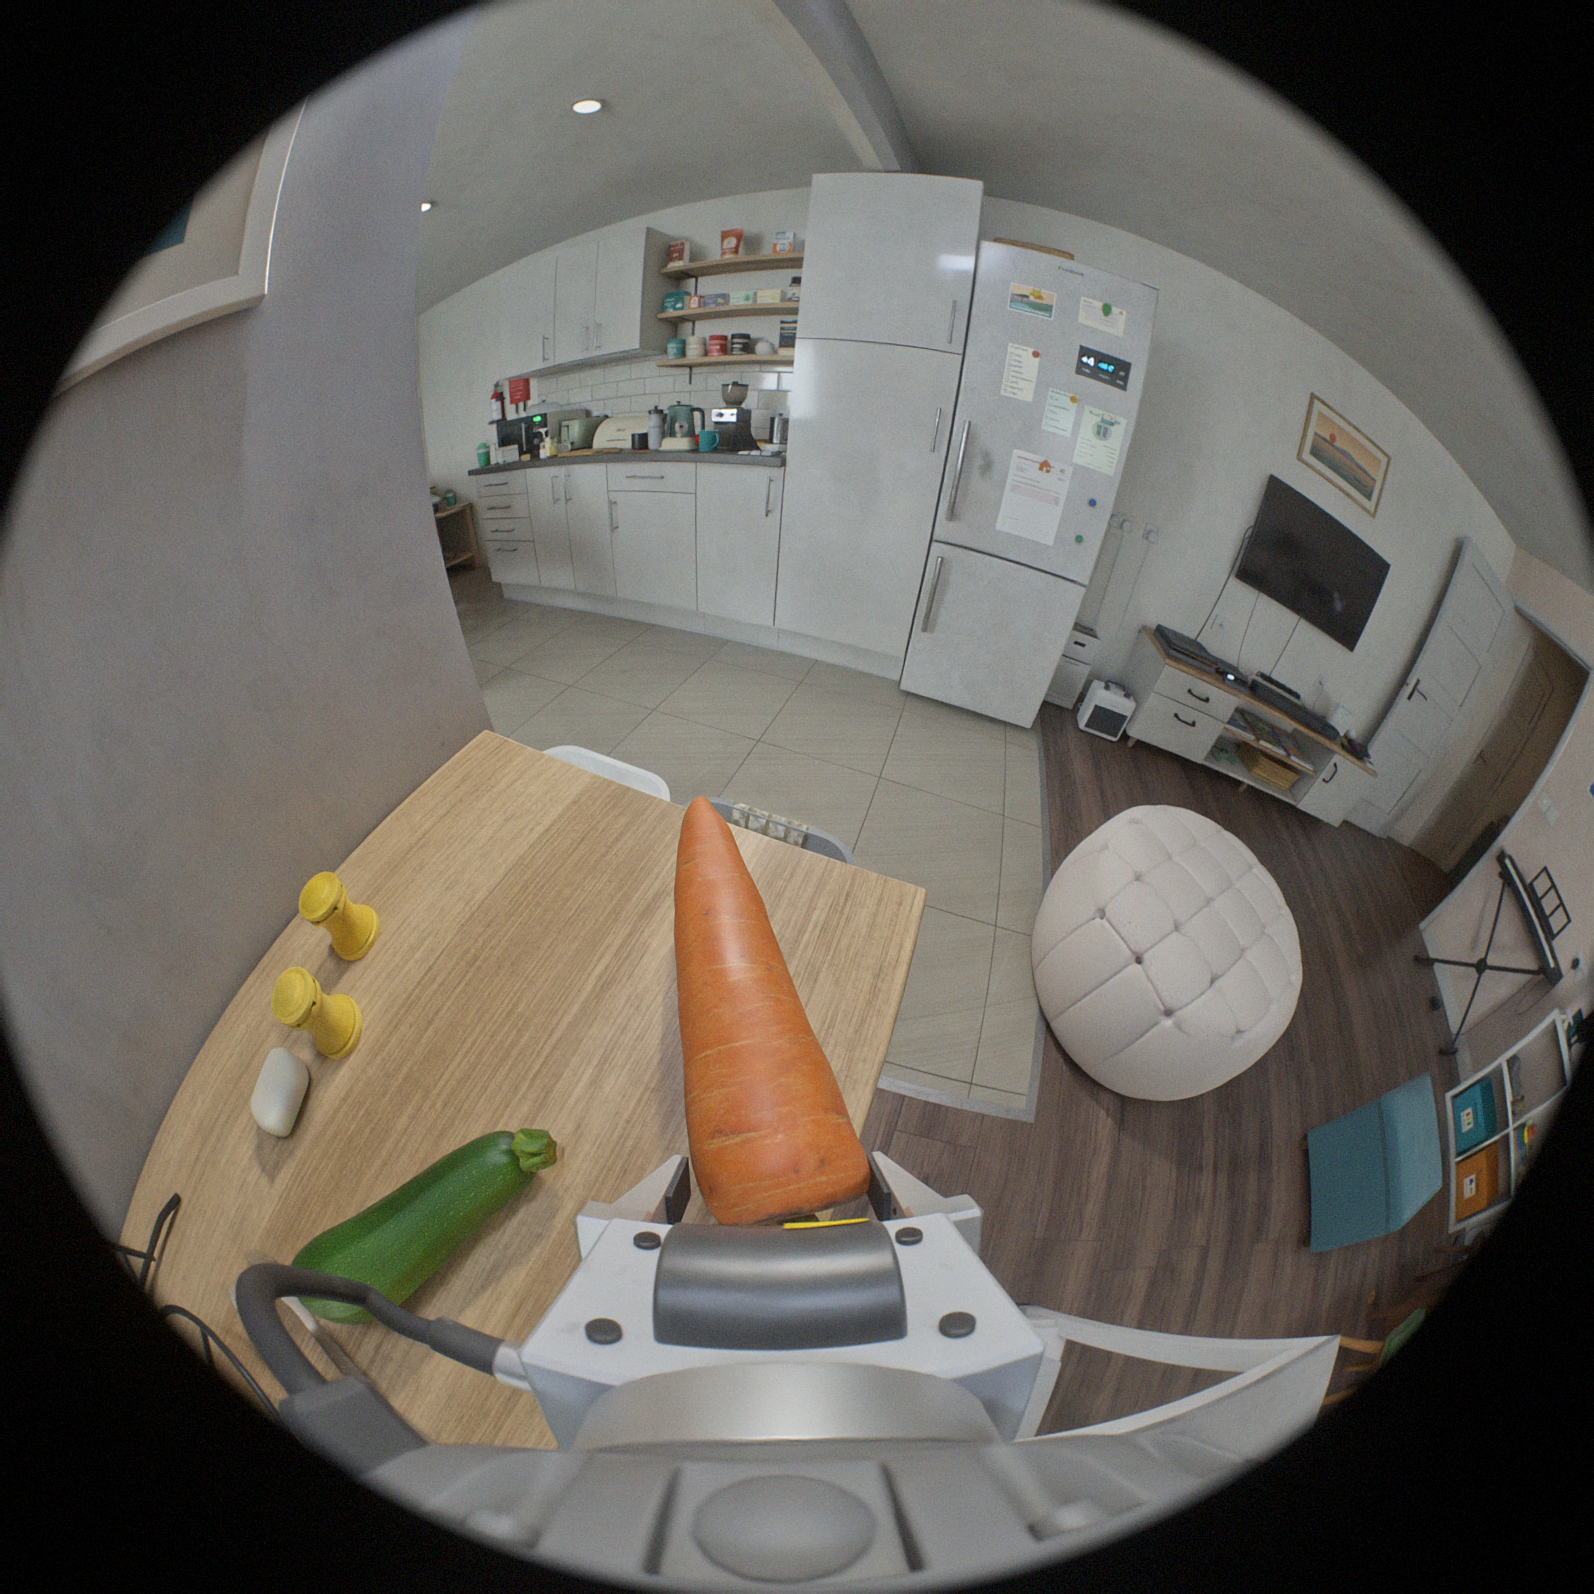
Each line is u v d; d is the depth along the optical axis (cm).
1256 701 143.7
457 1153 13.5
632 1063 21.5
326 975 20.2
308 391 12.1
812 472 156.7
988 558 147.9
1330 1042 74.2
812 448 150.4
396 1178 12.9
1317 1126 54.6
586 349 159.9
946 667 181.0
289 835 22.0
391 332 14.9
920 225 80.4
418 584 28.7
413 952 23.5
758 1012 15.6
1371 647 120.9
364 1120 14.6
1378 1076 55.1
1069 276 72.9
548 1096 19.2
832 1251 5.0
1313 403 75.4
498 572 242.1
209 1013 13.0
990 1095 84.1
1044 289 79.6
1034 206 80.6
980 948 113.3
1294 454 98.8
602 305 142.6
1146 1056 66.8
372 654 26.6
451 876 28.5
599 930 27.4
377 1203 9.8
